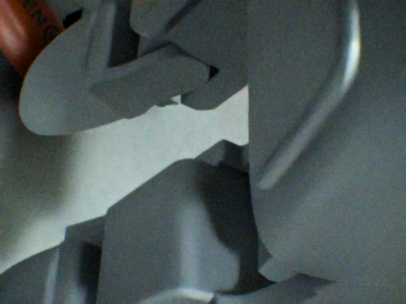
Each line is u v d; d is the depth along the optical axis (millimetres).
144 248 93
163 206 92
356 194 53
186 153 281
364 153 50
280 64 60
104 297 99
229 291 87
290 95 57
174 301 86
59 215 221
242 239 92
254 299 84
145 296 88
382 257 59
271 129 60
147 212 96
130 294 92
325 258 61
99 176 239
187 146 282
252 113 66
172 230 88
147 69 135
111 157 245
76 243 123
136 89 141
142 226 96
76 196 229
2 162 206
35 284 121
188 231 88
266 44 65
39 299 119
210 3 118
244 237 93
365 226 56
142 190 99
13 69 192
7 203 205
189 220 89
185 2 121
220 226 91
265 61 65
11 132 211
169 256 87
